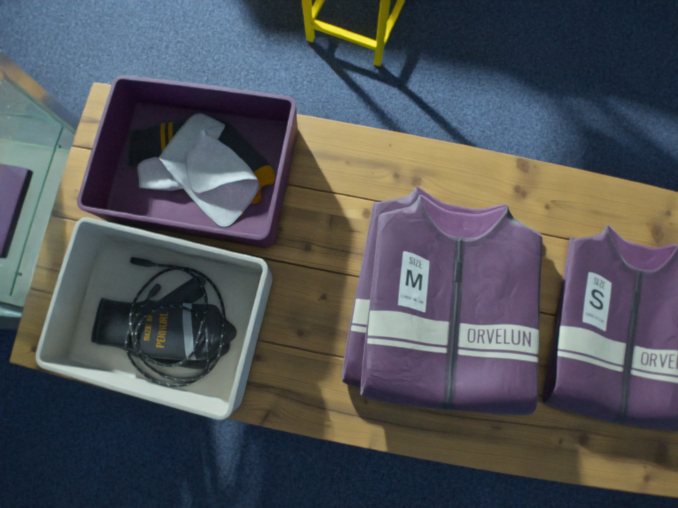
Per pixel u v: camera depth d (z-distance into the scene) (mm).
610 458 812
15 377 1601
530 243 840
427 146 921
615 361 822
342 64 1812
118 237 880
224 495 1530
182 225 798
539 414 828
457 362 803
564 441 819
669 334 819
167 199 897
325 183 909
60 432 1567
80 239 812
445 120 1767
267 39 1836
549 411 829
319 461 1550
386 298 818
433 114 1772
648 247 870
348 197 904
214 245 888
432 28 1841
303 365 847
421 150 920
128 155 905
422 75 1802
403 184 908
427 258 842
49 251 888
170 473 1543
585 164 1734
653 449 813
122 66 1821
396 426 827
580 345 816
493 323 812
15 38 1856
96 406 1584
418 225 852
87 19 1866
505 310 817
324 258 882
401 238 841
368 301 842
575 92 1789
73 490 1531
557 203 899
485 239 851
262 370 846
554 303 864
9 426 1569
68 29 1858
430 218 857
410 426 827
